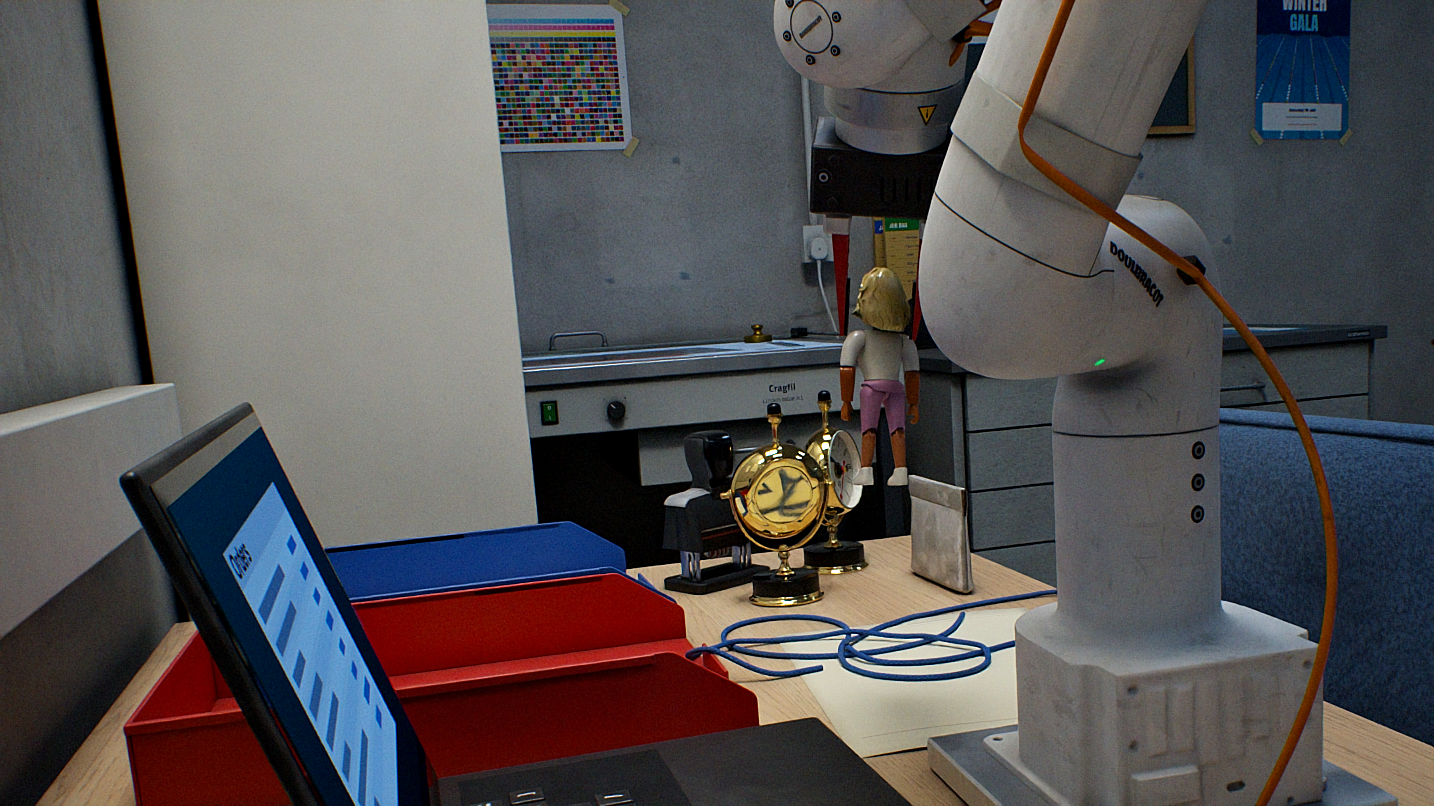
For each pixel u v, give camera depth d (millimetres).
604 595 1022
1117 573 623
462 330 1383
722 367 2478
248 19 1281
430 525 1402
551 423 2406
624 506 3205
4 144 935
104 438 912
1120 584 624
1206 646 614
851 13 632
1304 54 3594
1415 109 3731
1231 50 3528
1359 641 901
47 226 1025
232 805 725
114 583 1107
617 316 3134
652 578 1296
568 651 1020
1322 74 3621
